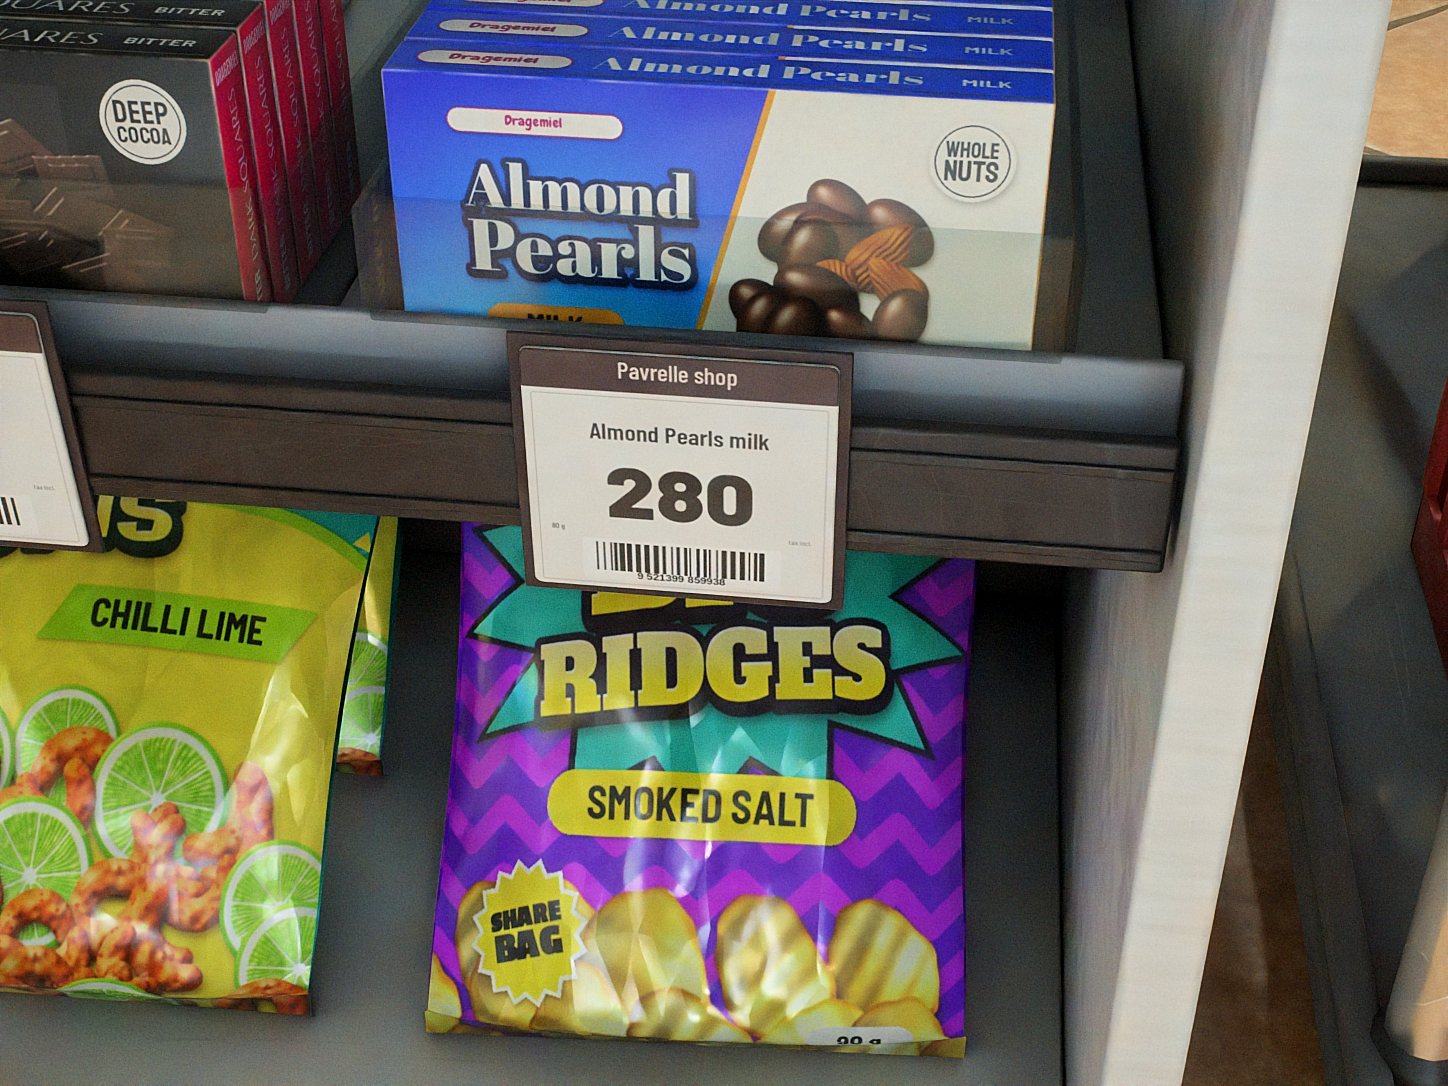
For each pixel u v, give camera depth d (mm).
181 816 678
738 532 488
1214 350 436
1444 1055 610
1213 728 485
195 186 476
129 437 498
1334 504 898
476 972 673
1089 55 687
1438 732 768
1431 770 750
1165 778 495
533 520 493
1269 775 997
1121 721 578
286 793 695
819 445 469
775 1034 660
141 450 500
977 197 453
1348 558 863
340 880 749
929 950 668
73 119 470
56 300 493
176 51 462
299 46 519
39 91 467
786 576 494
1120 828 558
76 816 677
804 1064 677
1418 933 594
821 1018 659
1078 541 481
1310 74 392
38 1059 678
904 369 475
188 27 476
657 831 662
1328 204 406
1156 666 501
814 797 662
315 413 486
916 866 673
